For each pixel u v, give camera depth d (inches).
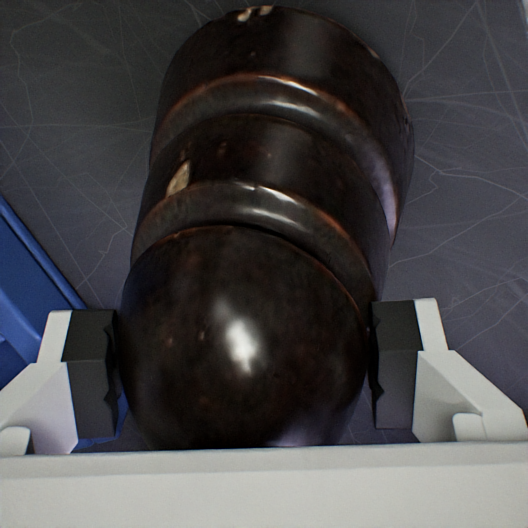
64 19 9.16
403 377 7.44
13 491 5.87
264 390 6.91
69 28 9.22
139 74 9.40
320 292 7.16
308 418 7.12
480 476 5.84
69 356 7.39
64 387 7.38
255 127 7.74
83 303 11.79
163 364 7.07
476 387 6.92
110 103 9.71
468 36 8.37
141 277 7.44
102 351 7.43
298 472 5.91
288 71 8.05
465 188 9.46
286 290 7.02
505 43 8.33
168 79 8.94
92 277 11.52
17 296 10.76
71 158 10.32
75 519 5.70
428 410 7.37
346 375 7.32
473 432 6.56
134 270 7.62
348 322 7.34
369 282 7.81
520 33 8.24
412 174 9.48
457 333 10.82
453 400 7.01
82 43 9.30
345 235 7.56
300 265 7.15
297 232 7.45
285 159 7.58
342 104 8.08
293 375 6.97
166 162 8.05
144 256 7.54
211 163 7.62
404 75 8.76
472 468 5.89
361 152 8.25
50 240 11.25
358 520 5.63
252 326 6.90
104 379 7.44
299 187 7.47
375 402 7.62
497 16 8.19
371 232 7.89
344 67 8.26
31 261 11.08
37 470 6.01
